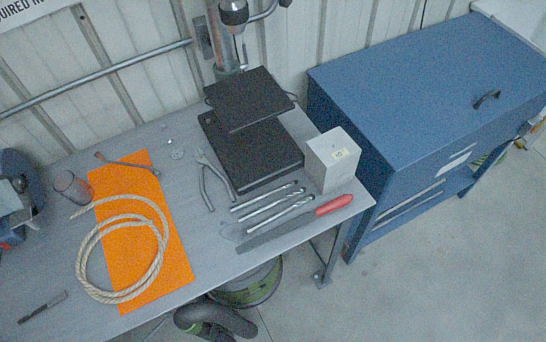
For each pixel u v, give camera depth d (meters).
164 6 0.783
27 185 0.803
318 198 0.845
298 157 0.879
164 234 0.794
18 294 0.737
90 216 0.851
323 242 1.662
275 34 1.013
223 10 0.553
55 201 0.882
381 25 1.202
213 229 0.813
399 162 0.839
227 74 0.800
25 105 0.771
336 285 1.540
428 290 1.499
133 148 0.972
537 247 1.568
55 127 0.905
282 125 0.947
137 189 0.885
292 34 1.044
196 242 0.796
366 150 0.924
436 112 0.929
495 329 1.374
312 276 1.564
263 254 0.770
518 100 0.944
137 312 0.709
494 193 1.759
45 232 0.830
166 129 1.007
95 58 0.797
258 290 1.241
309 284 1.550
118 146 0.980
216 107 0.738
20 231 0.808
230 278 0.743
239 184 0.841
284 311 1.488
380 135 0.892
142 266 0.764
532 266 1.516
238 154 0.895
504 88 0.975
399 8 1.174
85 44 0.757
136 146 0.976
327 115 1.057
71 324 0.696
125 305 0.714
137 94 0.941
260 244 0.777
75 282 0.751
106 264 0.774
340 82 1.017
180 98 1.029
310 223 0.808
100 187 0.896
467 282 1.504
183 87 1.002
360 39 1.210
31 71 0.735
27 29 0.660
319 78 1.032
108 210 0.853
